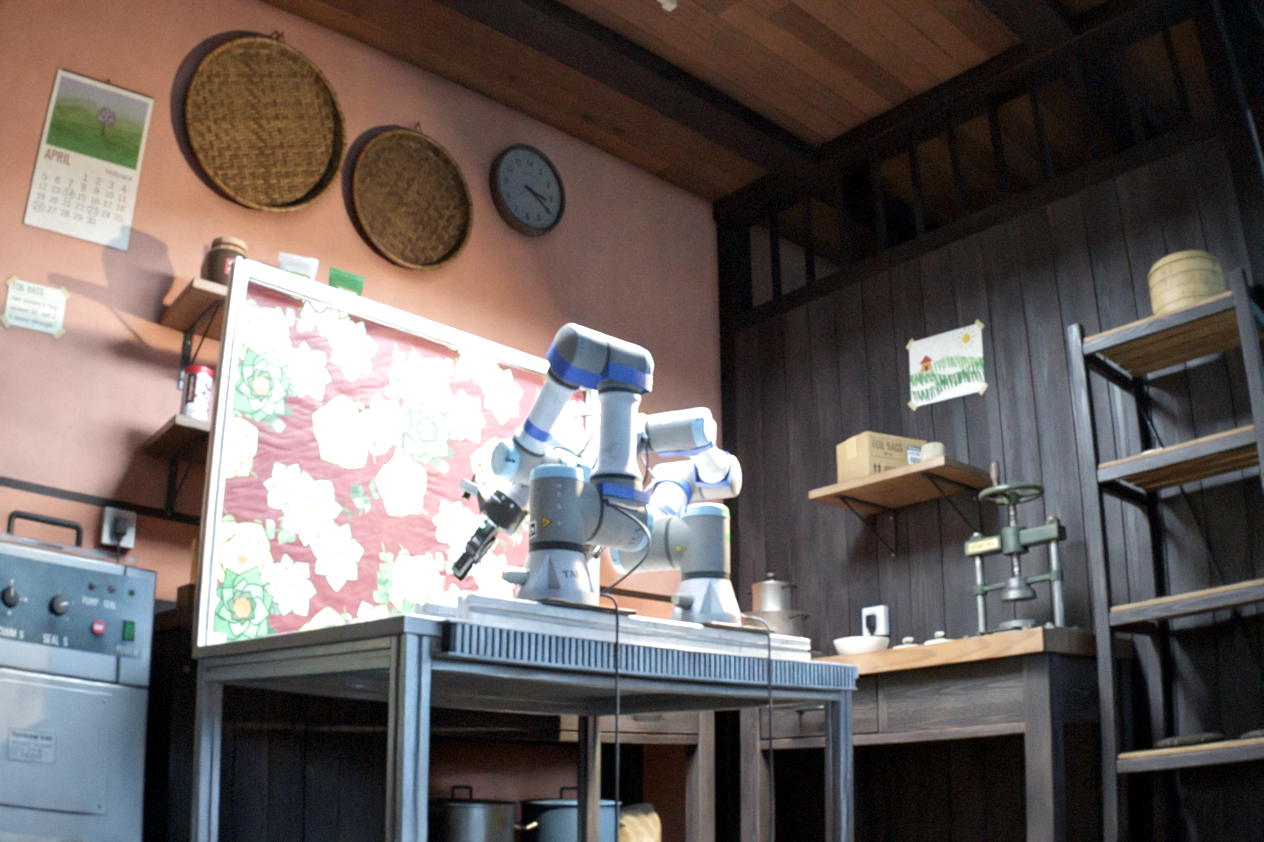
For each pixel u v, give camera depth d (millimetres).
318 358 2215
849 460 3150
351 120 3170
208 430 2376
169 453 2551
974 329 3188
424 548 2317
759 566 3731
